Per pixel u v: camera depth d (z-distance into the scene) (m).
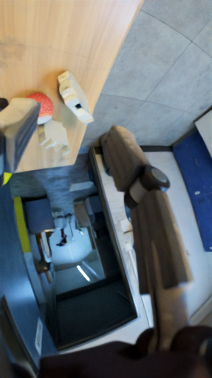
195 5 0.350
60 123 0.186
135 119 1.339
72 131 0.218
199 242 1.866
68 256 7.225
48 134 0.155
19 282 0.780
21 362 0.516
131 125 1.429
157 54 0.663
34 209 2.743
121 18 0.073
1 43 0.066
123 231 1.492
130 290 1.320
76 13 0.064
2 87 0.104
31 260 2.295
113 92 0.938
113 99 1.010
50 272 4.552
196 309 1.517
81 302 3.182
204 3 0.332
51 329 1.620
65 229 7.617
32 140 0.205
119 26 0.080
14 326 0.463
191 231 1.860
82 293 3.712
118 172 0.061
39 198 3.118
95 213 4.238
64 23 0.069
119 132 0.068
